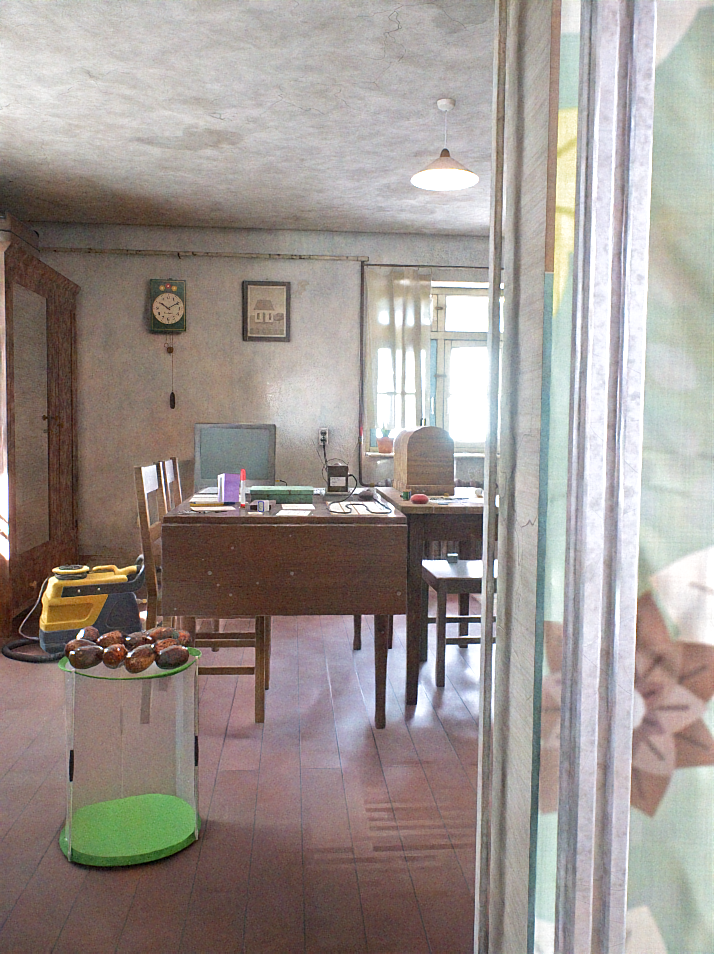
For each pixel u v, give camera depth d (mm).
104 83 2943
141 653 1892
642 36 263
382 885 1821
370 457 5249
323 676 3337
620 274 272
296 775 2389
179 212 4721
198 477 4646
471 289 5435
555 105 1019
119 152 3690
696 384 308
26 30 2553
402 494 3263
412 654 2994
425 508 2913
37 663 3468
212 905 1737
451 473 3353
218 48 2659
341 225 4979
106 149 3652
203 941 1616
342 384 5203
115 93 3031
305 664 3502
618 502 273
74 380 4980
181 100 3089
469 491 3606
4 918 1683
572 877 280
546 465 1044
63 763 2453
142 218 4869
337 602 2625
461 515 2987
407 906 1742
